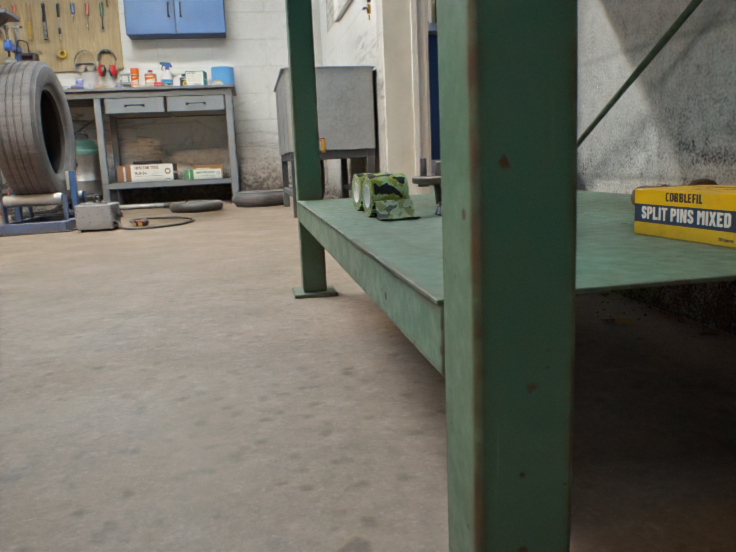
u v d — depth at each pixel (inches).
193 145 215.33
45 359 37.85
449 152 11.82
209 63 211.93
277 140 220.04
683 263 16.10
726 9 35.09
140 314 48.90
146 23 198.04
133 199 214.66
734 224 18.01
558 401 11.70
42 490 21.94
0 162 119.92
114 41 204.80
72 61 203.50
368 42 136.38
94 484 22.28
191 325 44.78
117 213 125.97
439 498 20.50
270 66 215.60
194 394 30.98
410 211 32.00
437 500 20.38
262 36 213.53
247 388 31.54
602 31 47.73
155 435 26.31
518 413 11.59
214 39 210.96
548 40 10.56
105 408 29.55
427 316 14.24
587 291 13.70
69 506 20.82
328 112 129.22
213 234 106.29
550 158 10.90
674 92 40.16
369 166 132.90
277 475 22.50
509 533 11.98
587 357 34.01
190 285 60.31
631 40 44.21
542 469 11.88
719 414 25.85
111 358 37.55
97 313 49.88
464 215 11.24
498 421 11.55
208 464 23.54
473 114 10.57
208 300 53.07
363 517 19.58
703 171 38.12
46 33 198.75
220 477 22.50
